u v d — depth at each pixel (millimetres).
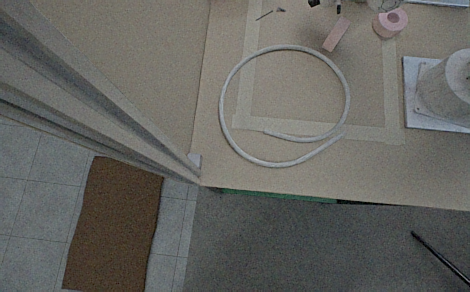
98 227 1301
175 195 1351
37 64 87
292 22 575
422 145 517
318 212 1347
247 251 1296
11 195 1333
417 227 1340
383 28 552
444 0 586
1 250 1273
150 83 255
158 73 276
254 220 1331
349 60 557
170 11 297
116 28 180
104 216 1314
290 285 1265
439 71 476
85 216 1308
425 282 1281
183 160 314
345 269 1287
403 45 568
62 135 128
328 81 544
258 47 559
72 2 133
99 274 1252
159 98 288
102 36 163
